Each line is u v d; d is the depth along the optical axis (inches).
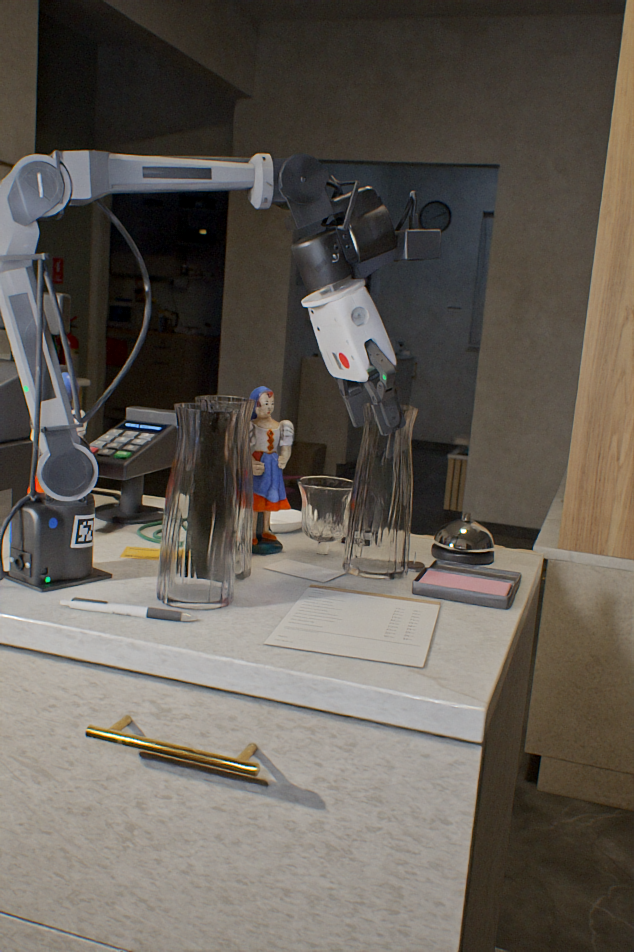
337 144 220.56
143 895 36.50
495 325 215.10
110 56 251.99
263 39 222.52
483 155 210.68
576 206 206.11
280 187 39.72
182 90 247.03
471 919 35.53
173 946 36.39
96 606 36.68
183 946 36.25
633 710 95.61
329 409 282.14
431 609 40.22
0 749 37.67
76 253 255.35
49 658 36.31
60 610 36.66
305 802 33.72
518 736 51.17
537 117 206.03
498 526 221.00
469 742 31.48
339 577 44.30
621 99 88.00
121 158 37.90
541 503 217.52
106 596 38.81
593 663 96.21
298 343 279.00
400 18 212.11
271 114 224.47
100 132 256.01
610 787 97.50
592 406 92.69
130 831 36.26
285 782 33.86
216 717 34.37
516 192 209.60
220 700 34.22
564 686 97.47
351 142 219.47
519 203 209.73
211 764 32.72
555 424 214.04
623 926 78.00
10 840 38.16
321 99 220.24
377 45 214.52
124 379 375.77
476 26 207.31
